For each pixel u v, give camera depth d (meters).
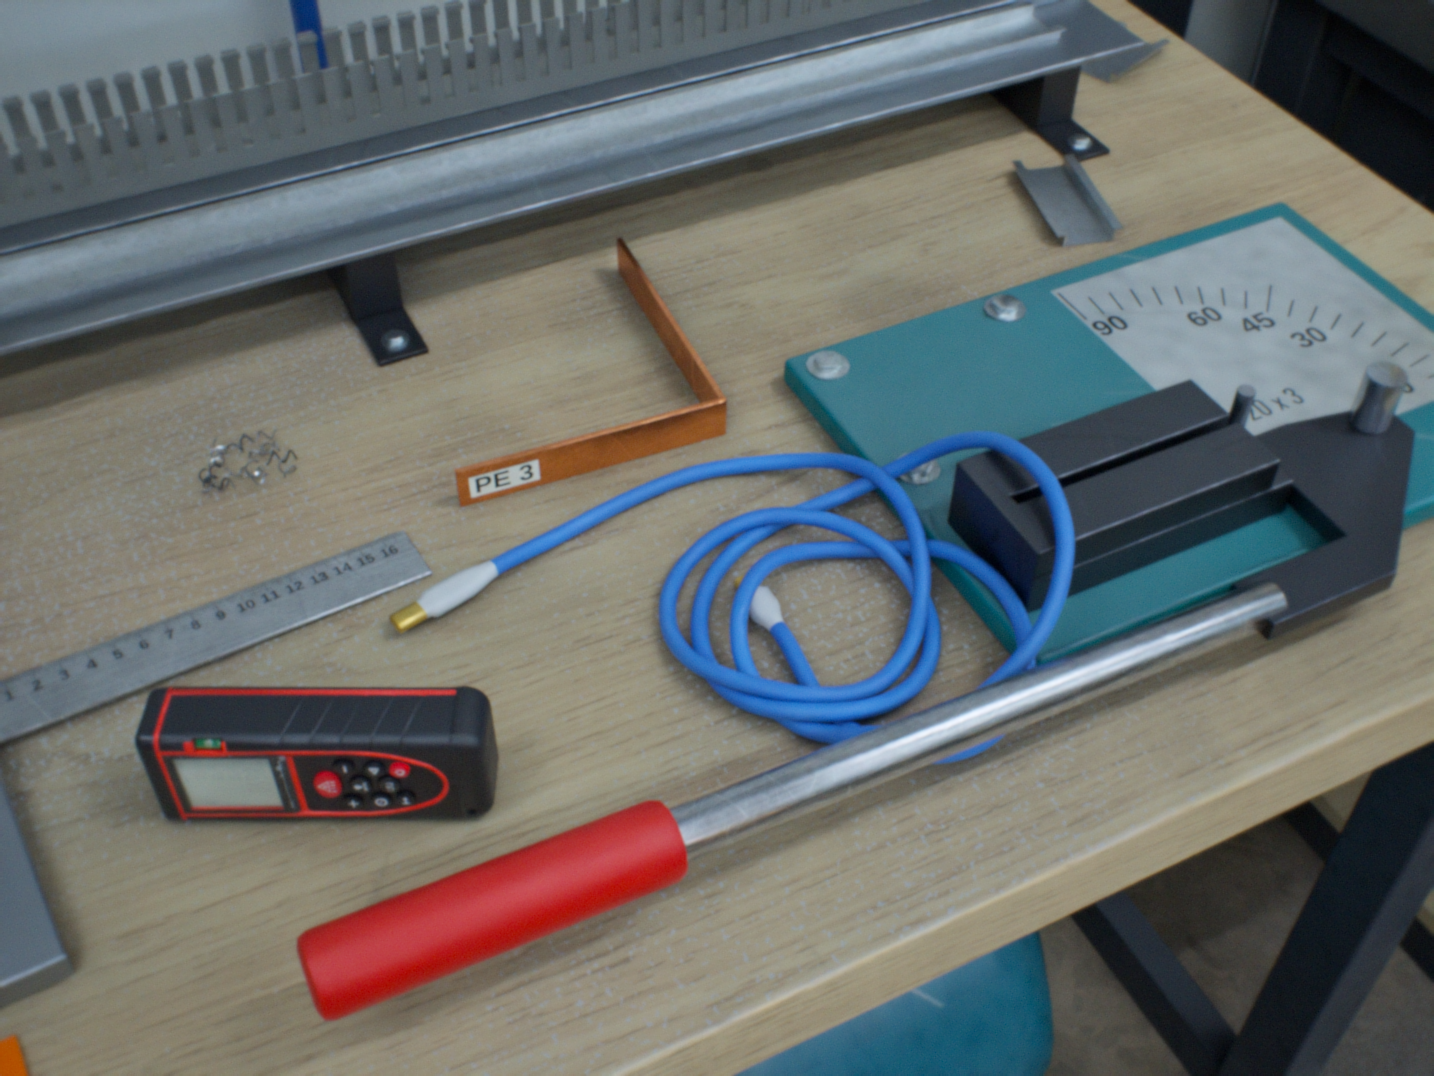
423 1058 0.491
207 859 0.541
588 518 0.650
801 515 0.642
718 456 0.687
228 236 0.712
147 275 0.692
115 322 0.673
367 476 0.676
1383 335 0.727
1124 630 0.602
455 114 0.786
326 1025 0.499
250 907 0.528
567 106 0.795
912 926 0.525
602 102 0.784
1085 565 0.601
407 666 0.602
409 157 0.747
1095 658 0.561
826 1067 1.003
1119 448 0.621
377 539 0.650
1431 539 0.655
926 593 0.613
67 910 0.527
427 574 0.634
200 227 0.717
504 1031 0.498
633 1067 0.491
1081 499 0.601
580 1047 0.494
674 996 0.507
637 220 0.813
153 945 0.518
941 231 0.808
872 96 0.805
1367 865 0.924
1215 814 0.574
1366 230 0.812
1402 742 0.615
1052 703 0.552
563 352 0.736
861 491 0.656
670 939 0.521
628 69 0.815
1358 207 0.826
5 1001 0.500
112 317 0.671
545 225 0.809
